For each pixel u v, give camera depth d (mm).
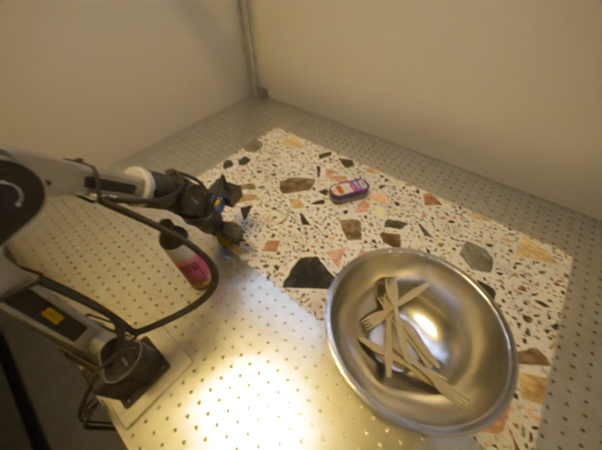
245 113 1118
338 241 675
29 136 708
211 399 464
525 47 589
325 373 485
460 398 398
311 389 469
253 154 927
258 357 505
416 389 454
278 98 1179
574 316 539
